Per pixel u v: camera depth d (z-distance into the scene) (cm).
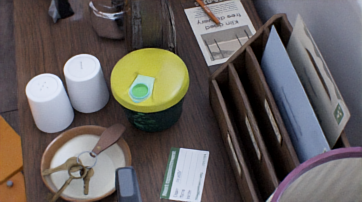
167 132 87.8
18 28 102.6
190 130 87.9
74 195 80.3
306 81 72.2
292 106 72.4
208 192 81.3
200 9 103.4
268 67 78.6
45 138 87.8
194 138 87.0
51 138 87.8
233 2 104.4
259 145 74.4
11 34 214.3
